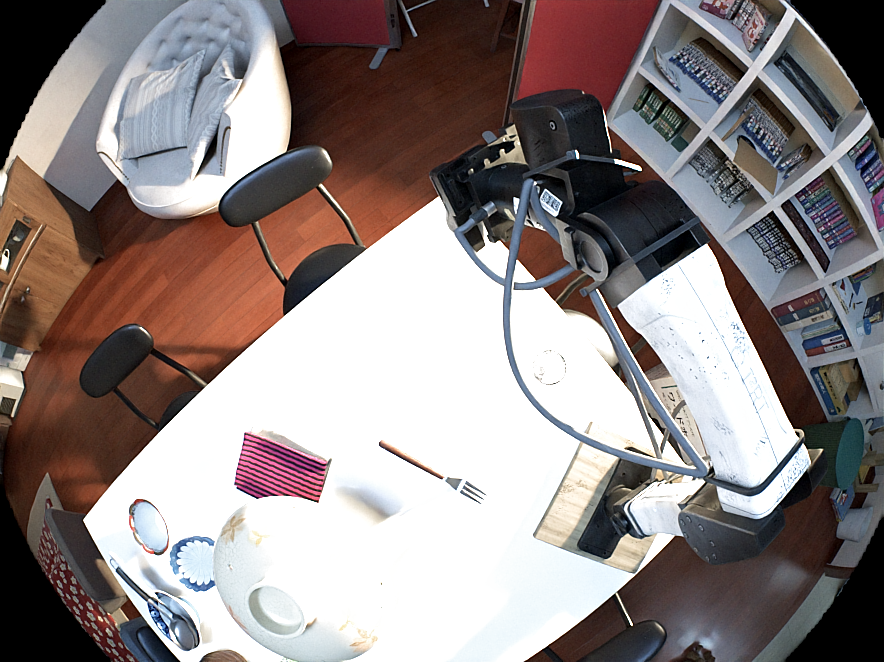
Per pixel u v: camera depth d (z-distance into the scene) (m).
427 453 0.642
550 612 0.579
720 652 1.072
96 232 1.480
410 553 0.606
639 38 1.020
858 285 1.001
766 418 0.192
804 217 1.056
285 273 1.443
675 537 1.228
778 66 0.753
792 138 1.000
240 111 0.944
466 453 0.641
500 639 0.568
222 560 0.406
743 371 0.199
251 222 0.836
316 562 0.404
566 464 0.635
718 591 1.160
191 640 0.494
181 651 0.533
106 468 1.274
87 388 0.703
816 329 1.231
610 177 0.258
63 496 1.224
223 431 0.647
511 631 0.572
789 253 1.275
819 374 1.246
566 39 0.916
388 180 1.518
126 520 0.601
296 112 1.607
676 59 1.152
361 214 1.488
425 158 1.538
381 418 0.654
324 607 0.388
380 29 1.539
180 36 0.988
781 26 0.528
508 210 0.344
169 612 0.538
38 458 1.255
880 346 0.810
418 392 0.662
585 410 0.654
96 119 1.133
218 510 0.616
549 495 0.625
